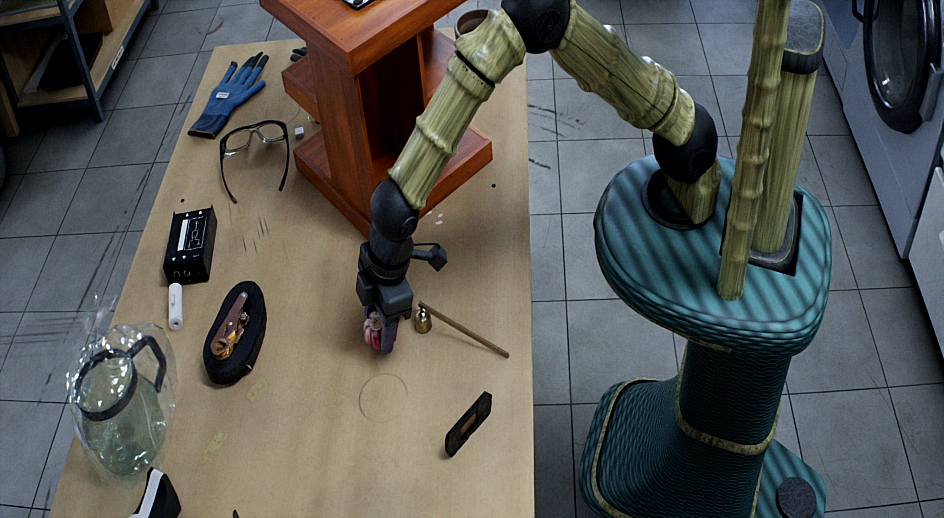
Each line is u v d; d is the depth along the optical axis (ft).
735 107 10.095
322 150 5.326
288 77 4.951
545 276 8.609
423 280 4.746
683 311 4.274
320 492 3.942
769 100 3.513
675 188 4.700
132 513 3.919
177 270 4.823
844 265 8.353
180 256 4.811
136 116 11.041
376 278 4.085
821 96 10.134
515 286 4.663
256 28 12.132
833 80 10.190
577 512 6.925
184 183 5.466
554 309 8.327
